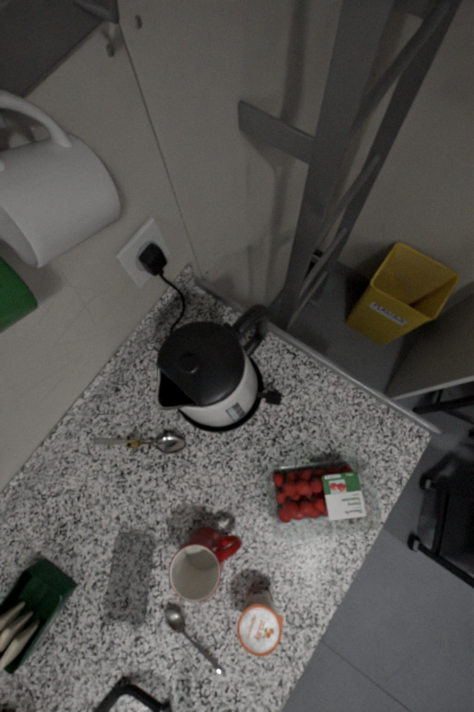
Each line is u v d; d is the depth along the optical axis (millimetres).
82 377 522
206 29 342
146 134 354
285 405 592
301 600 514
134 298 519
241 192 624
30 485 551
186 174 451
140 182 387
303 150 457
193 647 502
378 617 1293
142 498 558
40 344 399
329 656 1264
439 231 1113
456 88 760
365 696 1230
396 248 1247
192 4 312
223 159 508
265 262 1050
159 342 628
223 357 379
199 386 372
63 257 354
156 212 443
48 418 506
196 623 510
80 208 250
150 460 573
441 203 1023
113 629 510
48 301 371
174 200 462
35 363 411
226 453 573
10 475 507
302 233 617
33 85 240
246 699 484
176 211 481
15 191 215
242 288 997
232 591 520
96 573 530
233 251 762
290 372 607
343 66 337
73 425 559
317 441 574
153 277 531
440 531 1183
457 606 1296
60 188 234
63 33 231
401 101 661
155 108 344
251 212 721
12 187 214
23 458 511
